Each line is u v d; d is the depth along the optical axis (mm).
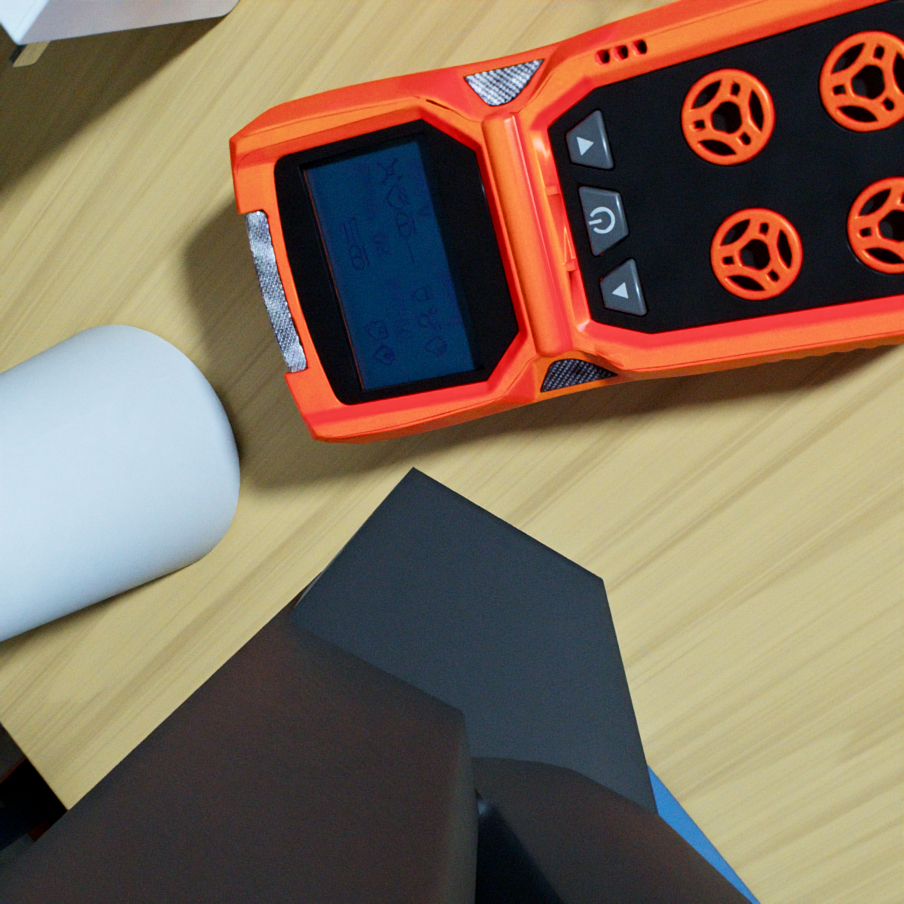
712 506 319
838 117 247
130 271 376
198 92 349
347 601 59
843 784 325
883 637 309
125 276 378
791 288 260
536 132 268
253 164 294
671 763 344
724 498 317
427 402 293
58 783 453
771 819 336
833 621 314
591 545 336
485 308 284
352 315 300
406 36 319
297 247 296
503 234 276
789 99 250
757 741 332
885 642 309
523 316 279
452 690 59
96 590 355
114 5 299
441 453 348
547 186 270
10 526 325
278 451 372
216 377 374
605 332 275
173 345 377
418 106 275
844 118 247
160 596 407
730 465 314
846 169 250
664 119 259
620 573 335
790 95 250
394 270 293
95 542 344
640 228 267
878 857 326
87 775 446
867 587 308
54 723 446
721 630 327
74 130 371
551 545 341
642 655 339
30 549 329
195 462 365
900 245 250
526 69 270
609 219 268
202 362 374
